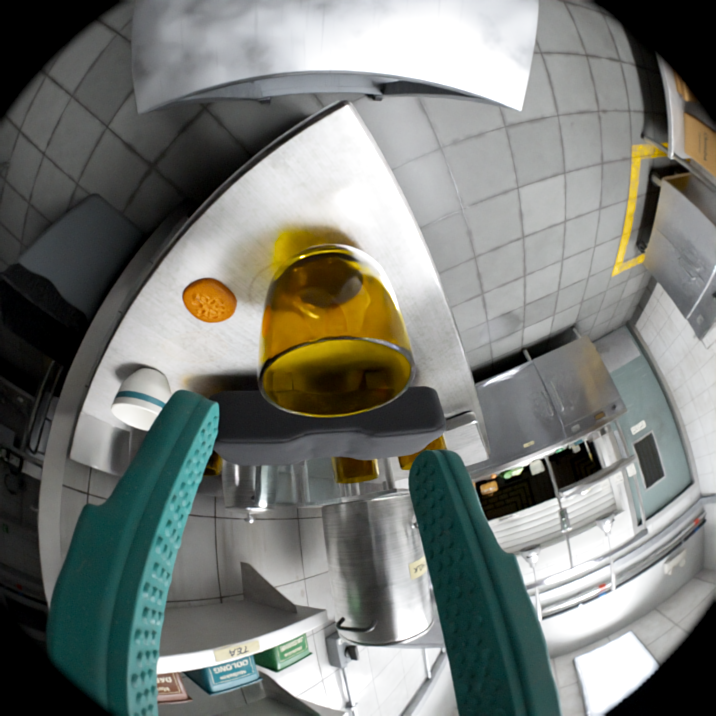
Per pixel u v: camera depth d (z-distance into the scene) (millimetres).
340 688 377
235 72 108
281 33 84
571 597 1111
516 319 1640
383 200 128
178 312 170
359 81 388
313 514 768
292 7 61
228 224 125
